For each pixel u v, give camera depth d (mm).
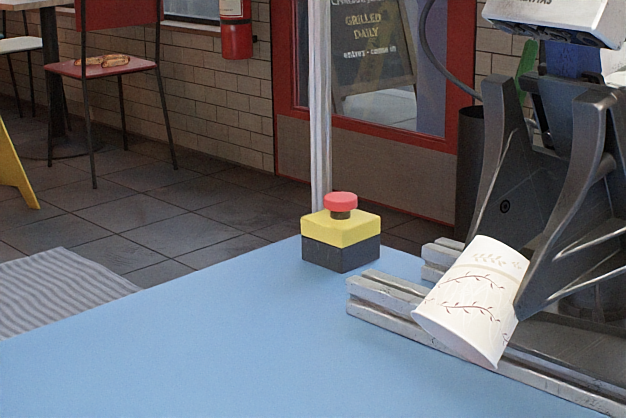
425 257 1040
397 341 907
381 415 778
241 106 3900
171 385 829
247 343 907
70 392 816
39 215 3424
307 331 931
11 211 3473
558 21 461
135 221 3348
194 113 4155
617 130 458
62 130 4301
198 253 3046
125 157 4169
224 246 3103
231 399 806
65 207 3508
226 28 3615
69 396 809
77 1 3511
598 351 779
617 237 502
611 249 503
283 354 885
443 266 1033
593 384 768
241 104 3897
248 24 3628
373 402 798
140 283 2813
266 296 1013
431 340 890
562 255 485
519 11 488
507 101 519
